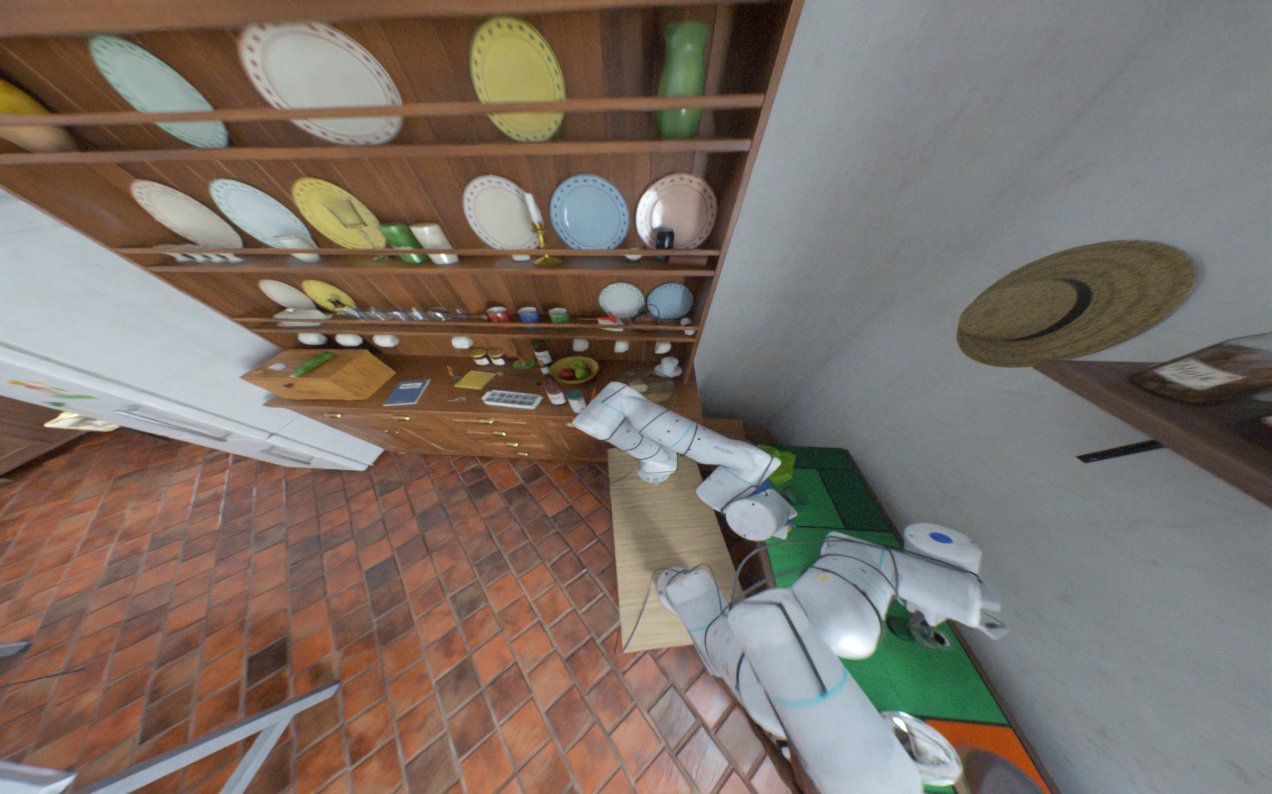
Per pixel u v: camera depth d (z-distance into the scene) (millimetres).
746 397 1807
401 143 740
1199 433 377
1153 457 511
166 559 1517
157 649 1244
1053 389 641
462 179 806
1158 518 502
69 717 1093
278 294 1230
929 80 599
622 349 1220
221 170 822
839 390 1343
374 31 579
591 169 766
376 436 1668
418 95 658
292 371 1177
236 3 449
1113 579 545
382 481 1859
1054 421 636
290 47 598
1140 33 533
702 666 1179
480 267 874
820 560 491
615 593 1372
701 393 1796
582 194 815
